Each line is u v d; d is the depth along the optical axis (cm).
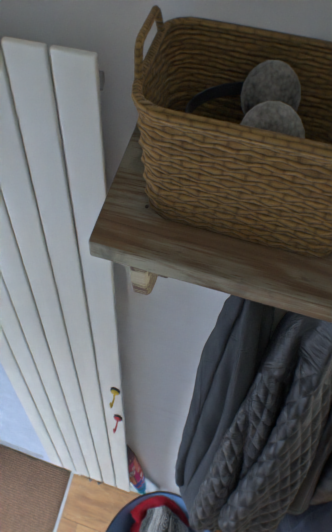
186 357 108.2
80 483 220.8
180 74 53.5
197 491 110.5
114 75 59.4
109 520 210.9
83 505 214.6
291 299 43.3
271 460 79.6
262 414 78.9
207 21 49.2
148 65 42.4
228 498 99.9
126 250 46.1
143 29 40.3
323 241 43.4
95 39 56.5
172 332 101.9
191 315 94.6
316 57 48.2
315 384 68.1
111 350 96.0
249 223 44.5
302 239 44.2
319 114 51.9
